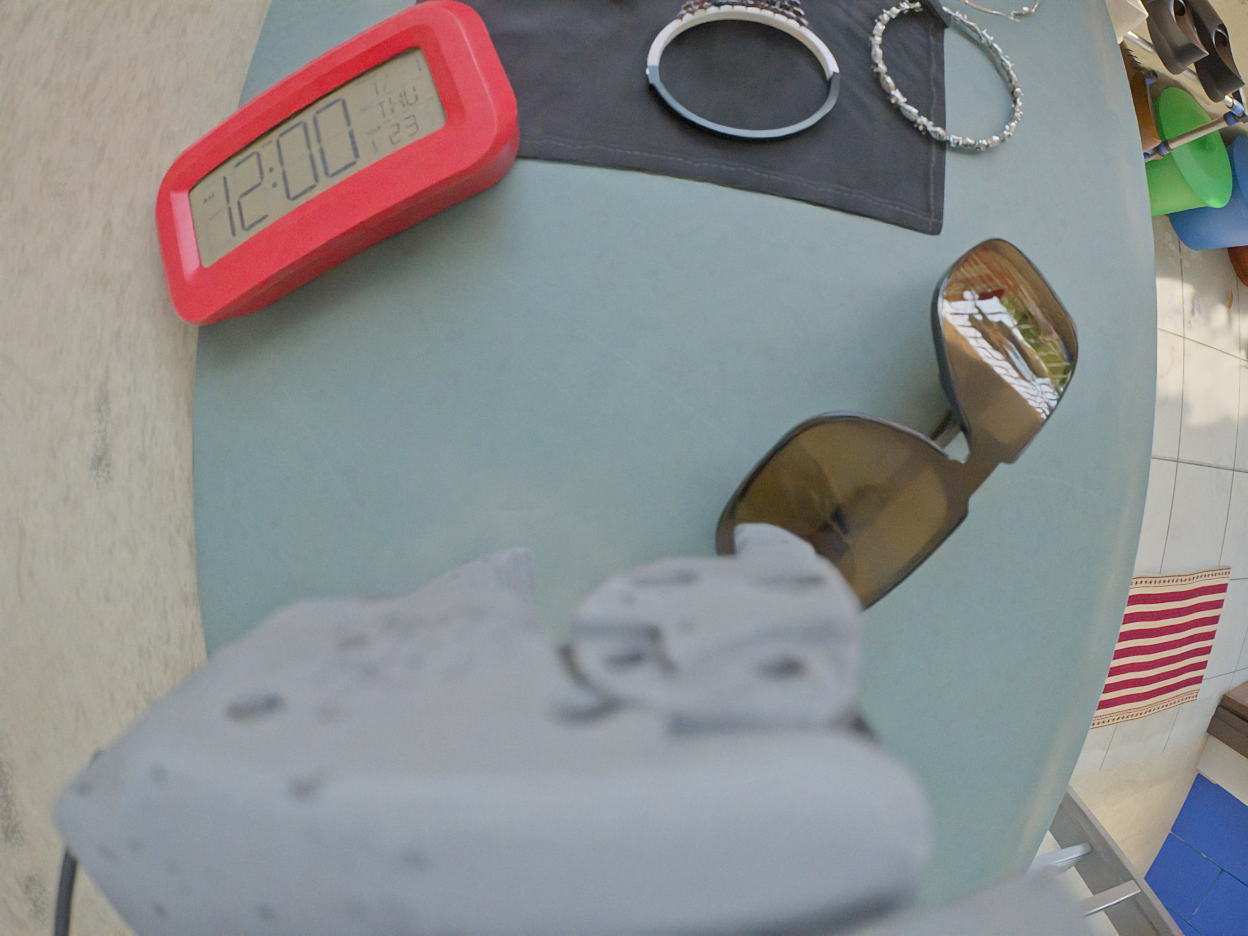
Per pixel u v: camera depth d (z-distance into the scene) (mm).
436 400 192
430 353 191
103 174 143
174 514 214
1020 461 189
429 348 191
